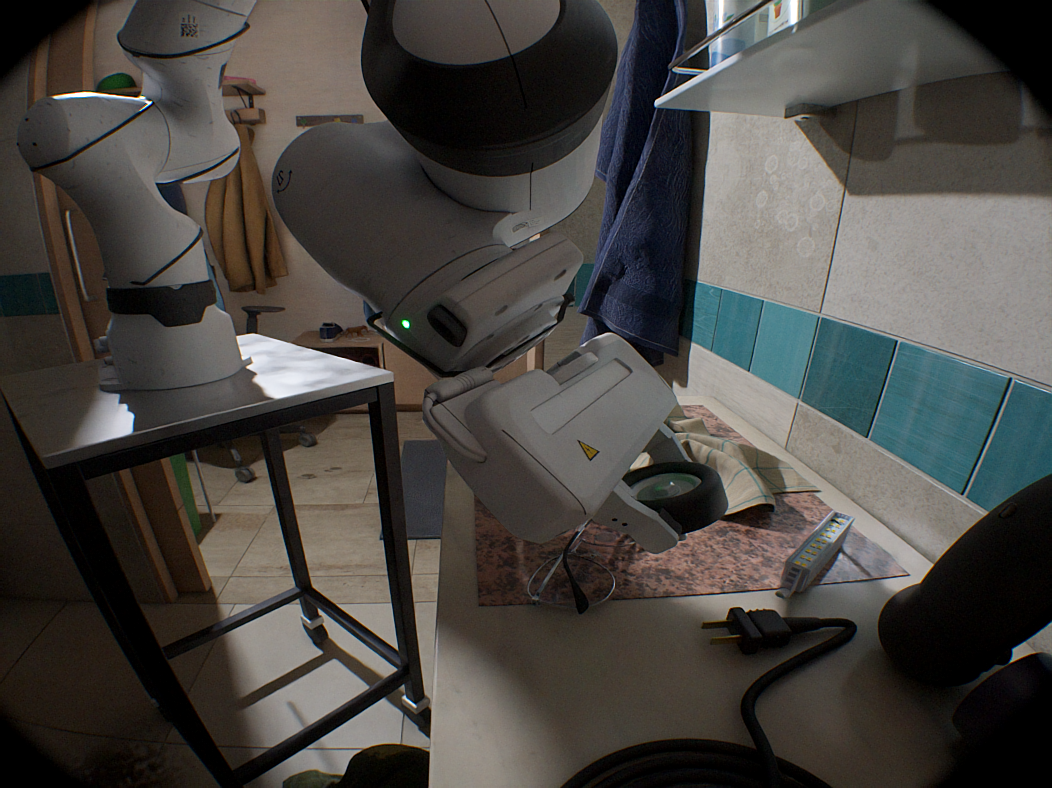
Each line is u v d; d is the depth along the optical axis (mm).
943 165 319
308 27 2173
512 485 213
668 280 742
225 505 1804
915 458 361
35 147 441
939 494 339
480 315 217
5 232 893
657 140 688
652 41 673
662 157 695
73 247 931
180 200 2323
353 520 1732
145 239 550
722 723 226
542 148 214
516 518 216
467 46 178
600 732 223
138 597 1290
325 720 812
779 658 264
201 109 529
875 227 391
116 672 1070
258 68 2231
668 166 699
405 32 184
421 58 183
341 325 2788
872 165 386
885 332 389
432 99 192
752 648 264
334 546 1590
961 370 321
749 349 595
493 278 218
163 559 1288
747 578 329
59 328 983
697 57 669
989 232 291
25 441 683
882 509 394
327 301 2728
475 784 198
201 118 539
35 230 899
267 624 1259
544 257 224
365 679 1108
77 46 802
